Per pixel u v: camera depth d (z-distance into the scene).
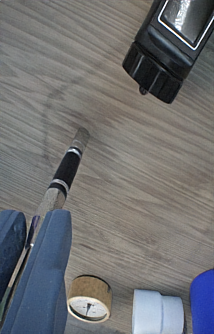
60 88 0.171
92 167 0.204
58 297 0.060
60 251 0.078
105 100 0.171
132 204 0.219
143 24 0.119
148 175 0.200
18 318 0.052
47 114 0.184
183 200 0.208
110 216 0.232
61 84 0.170
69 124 0.186
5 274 0.079
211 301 0.220
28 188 0.228
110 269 0.277
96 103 0.173
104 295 0.275
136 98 0.167
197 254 0.243
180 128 0.174
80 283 0.279
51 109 0.181
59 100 0.176
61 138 0.193
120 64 0.157
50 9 0.144
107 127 0.182
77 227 0.247
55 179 0.128
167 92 0.124
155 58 0.116
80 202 0.228
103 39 0.150
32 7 0.145
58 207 0.115
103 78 0.163
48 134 0.193
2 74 0.171
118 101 0.170
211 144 0.177
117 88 0.166
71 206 0.232
